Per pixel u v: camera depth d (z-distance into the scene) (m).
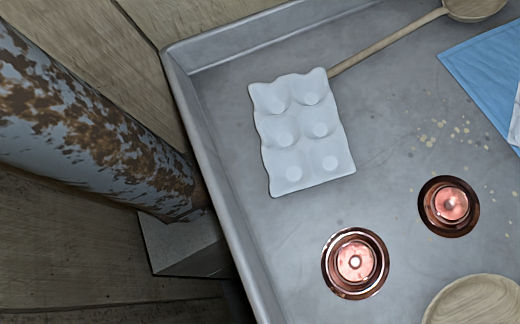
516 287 0.360
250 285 0.321
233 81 0.492
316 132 0.453
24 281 0.451
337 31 0.544
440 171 0.445
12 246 0.459
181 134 0.648
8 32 0.250
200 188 0.534
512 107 0.492
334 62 0.516
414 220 0.415
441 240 0.405
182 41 0.448
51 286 0.490
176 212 0.530
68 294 0.513
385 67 0.516
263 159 0.404
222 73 0.498
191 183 0.518
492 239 0.408
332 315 0.365
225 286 1.121
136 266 0.713
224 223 0.346
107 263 0.631
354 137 0.461
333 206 0.418
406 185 0.434
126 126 0.378
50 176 0.343
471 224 0.414
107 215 0.701
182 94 0.414
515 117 0.446
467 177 0.443
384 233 0.406
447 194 0.423
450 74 0.516
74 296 0.522
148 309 0.683
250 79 0.495
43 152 0.300
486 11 0.573
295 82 0.451
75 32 0.394
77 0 0.368
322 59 0.517
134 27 0.433
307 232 0.402
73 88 0.308
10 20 0.348
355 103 0.485
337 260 0.375
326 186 0.429
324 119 0.453
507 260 0.398
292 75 0.448
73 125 0.309
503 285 0.368
